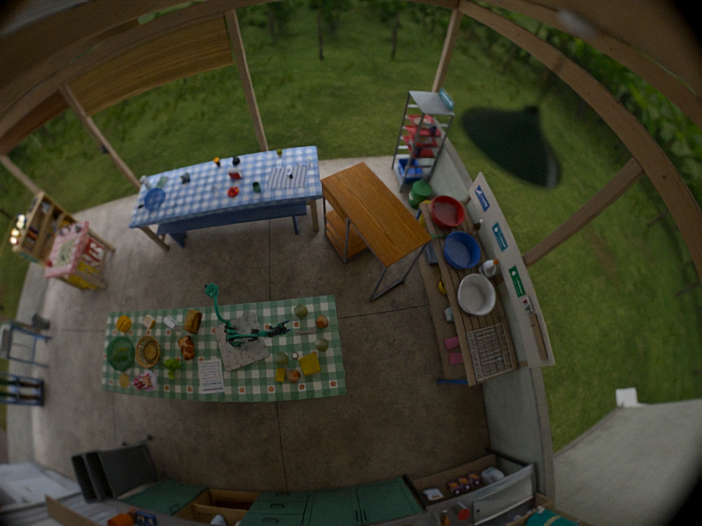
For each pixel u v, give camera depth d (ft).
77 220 11.107
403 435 7.002
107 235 10.510
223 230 10.478
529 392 5.115
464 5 4.884
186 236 10.371
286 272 9.612
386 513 4.174
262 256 9.914
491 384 6.992
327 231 10.411
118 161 8.798
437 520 3.831
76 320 8.363
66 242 7.474
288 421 7.251
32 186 7.655
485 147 1.457
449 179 8.941
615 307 8.602
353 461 6.648
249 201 8.077
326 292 9.264
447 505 4.007
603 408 6.386
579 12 0.561
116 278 9.414
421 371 7.960
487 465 5.769
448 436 6.882
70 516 2.459
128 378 5.415
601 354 7.549
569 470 4.606
